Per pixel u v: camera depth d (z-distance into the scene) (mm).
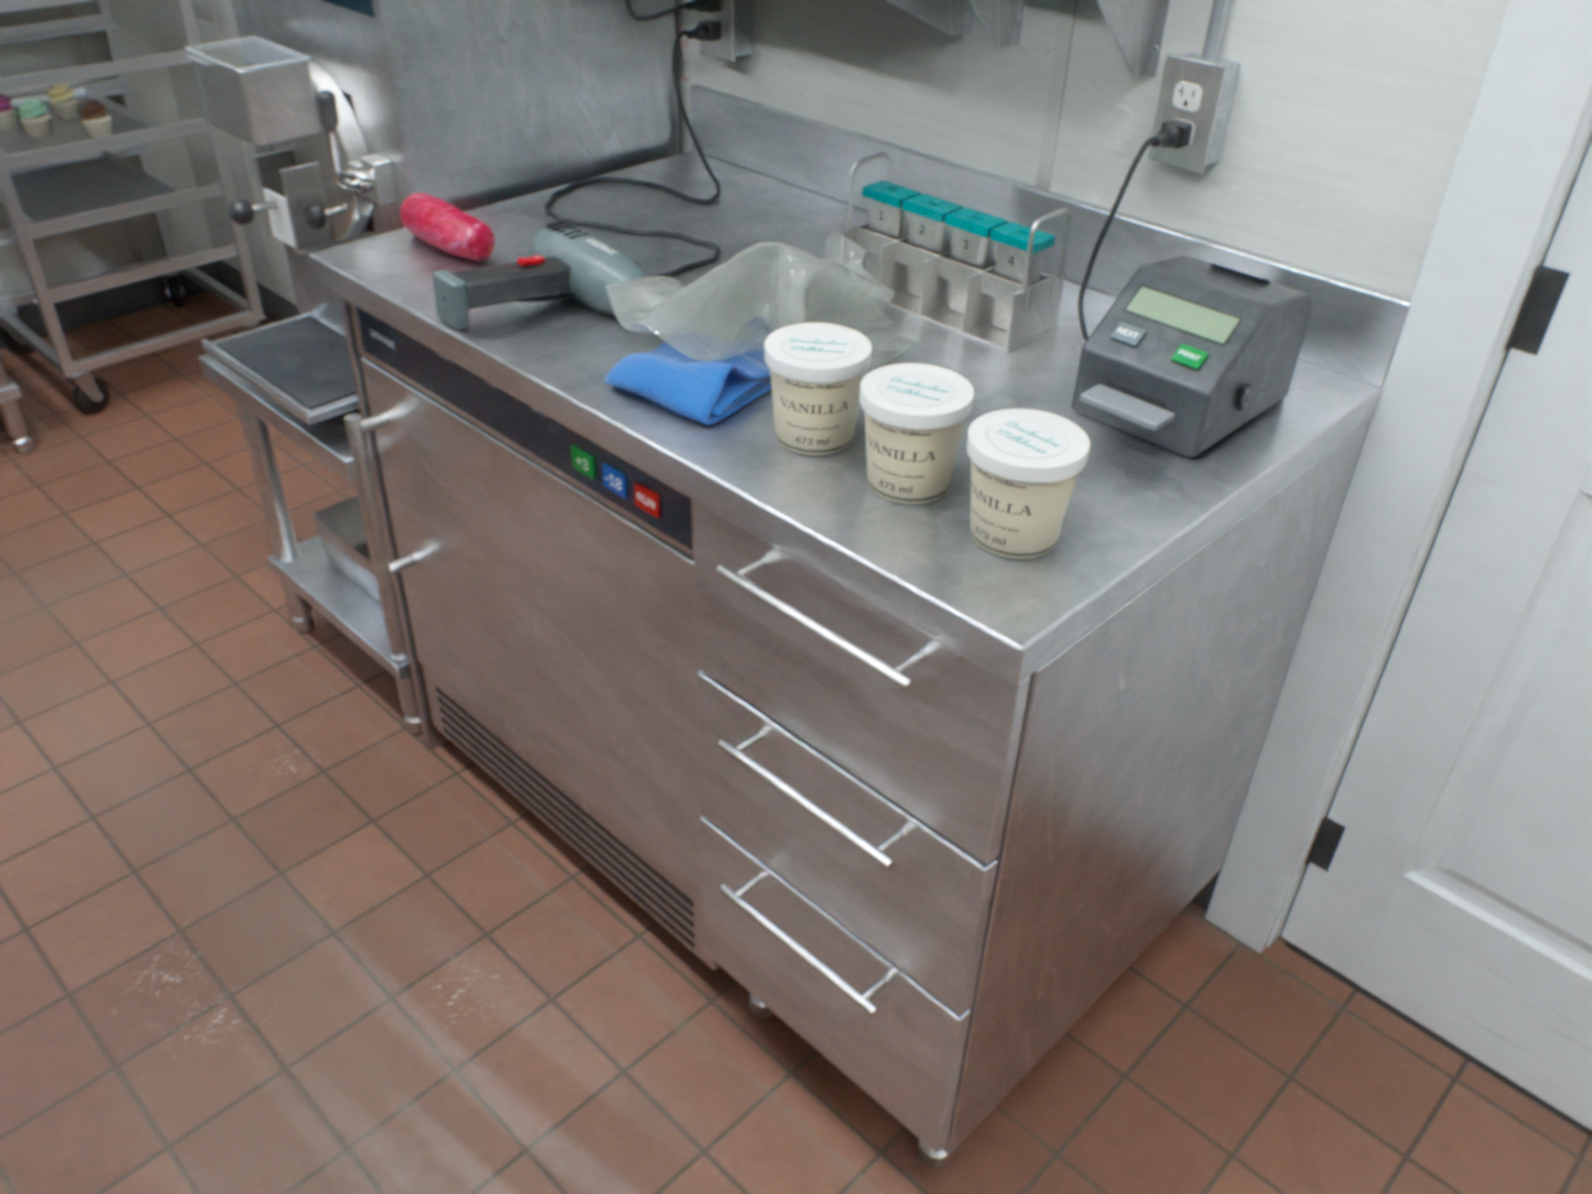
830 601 1182
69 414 3143
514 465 1567
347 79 1755
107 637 2435
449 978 1822
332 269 1625
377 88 1708
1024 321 1464
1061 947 1453
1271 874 1812
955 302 1536
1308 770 1693
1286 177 1409
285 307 3512
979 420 1113
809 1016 1552
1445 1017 1752
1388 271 1372
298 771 2154
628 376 1339
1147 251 1545
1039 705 1092
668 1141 1628
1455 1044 1759
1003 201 1664
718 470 1233
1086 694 1162
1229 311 1252
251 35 1902
